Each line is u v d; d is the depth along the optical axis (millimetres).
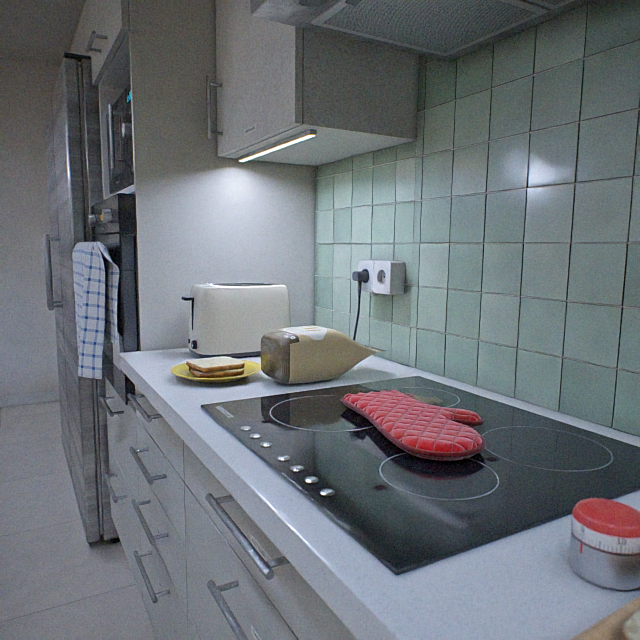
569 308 958
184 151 1517
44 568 2037
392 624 426
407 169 1324
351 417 928
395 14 928
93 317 1510
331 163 1632
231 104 1442
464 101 1148
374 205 1459
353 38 1053
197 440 861
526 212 1026
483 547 538
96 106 1961
